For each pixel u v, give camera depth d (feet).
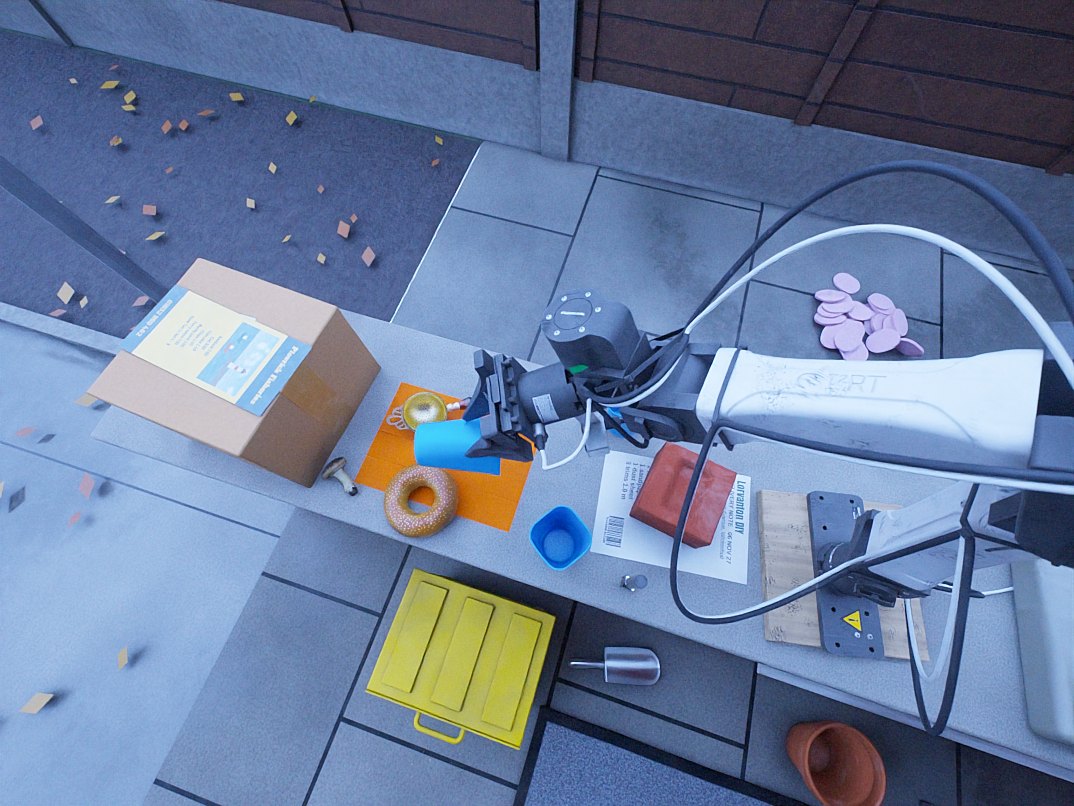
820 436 1.060
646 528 2.117
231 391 1.768
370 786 3.374
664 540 2.098
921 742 3.465
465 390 2.383
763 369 1.116
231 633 3.748
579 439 2.283
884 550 1.299
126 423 2.321
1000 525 0.982
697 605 2.002
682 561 2.066
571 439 2.283
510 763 3.421
